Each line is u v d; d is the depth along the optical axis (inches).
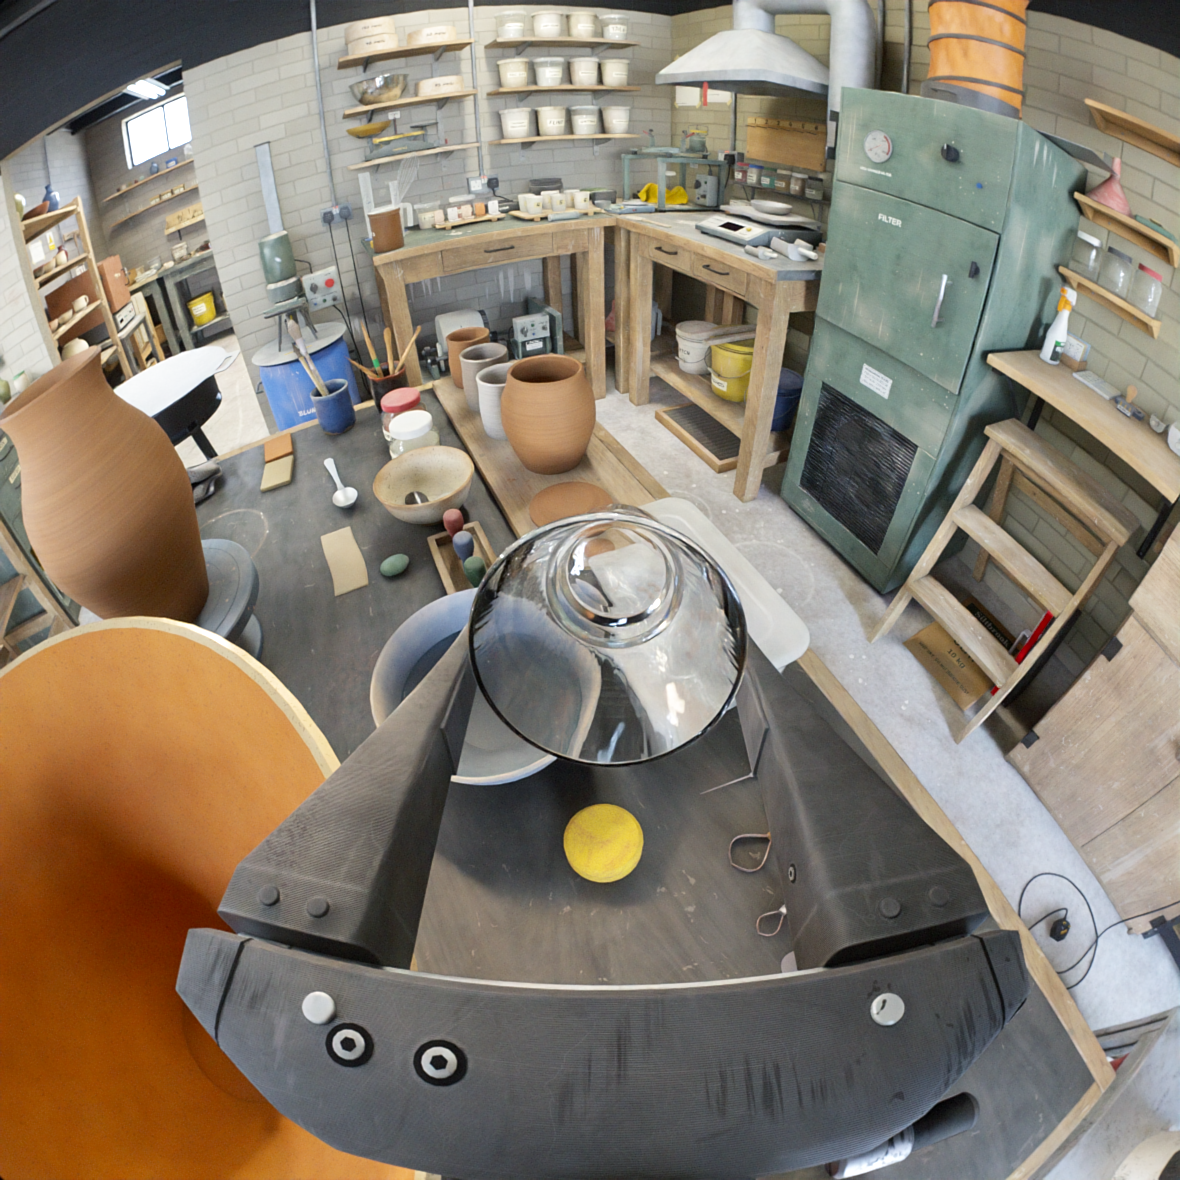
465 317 89.03
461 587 27.65
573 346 103.39
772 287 57.37
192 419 47.32
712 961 15.83
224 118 53.38
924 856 3.63
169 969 12.95
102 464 14.21
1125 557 45.42
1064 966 32.31
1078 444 47.75
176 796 14.07
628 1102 2.09
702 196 81.88
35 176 60.31
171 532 17.75
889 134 36.69
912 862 3.60
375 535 31.01
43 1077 5.35
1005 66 24.44
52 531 13.38
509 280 101.27
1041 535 57.21
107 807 13.21
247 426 105.94
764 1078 2.15
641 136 88.37
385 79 56.28
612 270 108.85
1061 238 35.19
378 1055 2.24
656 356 102.44
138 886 13.31
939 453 50.28
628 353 98.88
